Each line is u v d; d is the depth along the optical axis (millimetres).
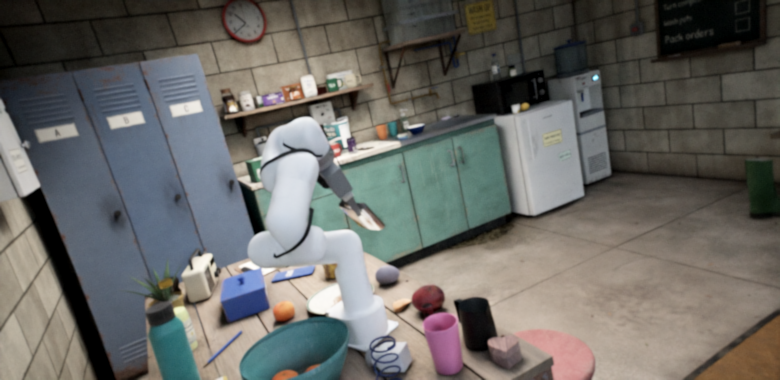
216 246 3010
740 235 3006
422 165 3519
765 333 2127
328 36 3621
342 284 1213
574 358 1460
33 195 2896
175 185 2874
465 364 1064
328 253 1196
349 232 1206
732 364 1986
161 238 2872
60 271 2881
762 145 3662
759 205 3143
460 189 3692
